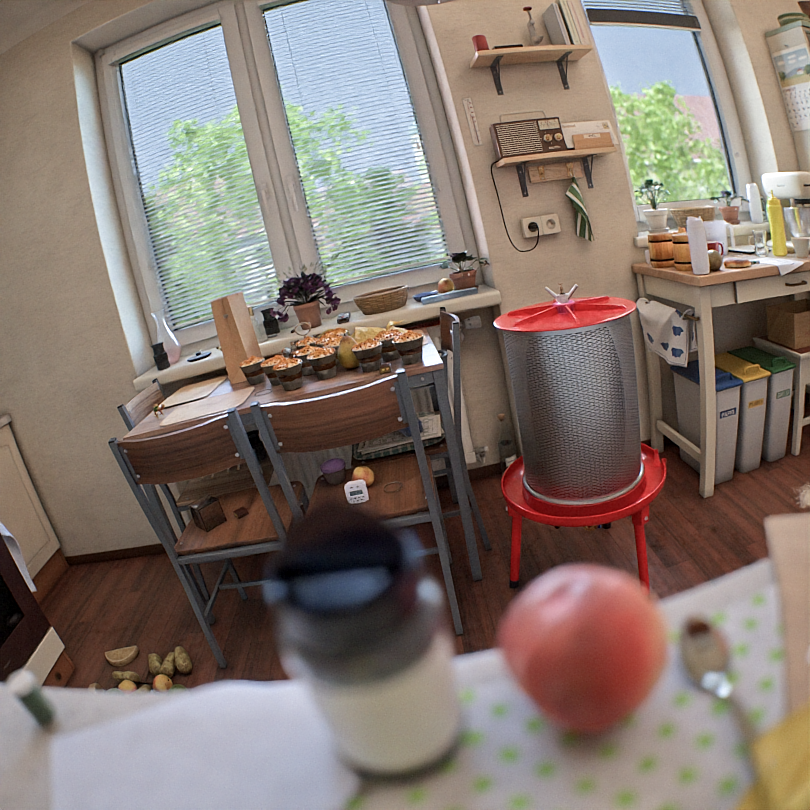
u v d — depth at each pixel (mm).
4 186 1772
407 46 1876
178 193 2037
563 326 1207
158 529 1382
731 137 1982
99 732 291
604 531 1794
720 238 1950
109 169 1999
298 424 1248
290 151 2017
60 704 319
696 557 1499
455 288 2247
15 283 1922
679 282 1674
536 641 230
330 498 232
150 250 2101
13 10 1313
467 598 1652
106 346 2037
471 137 1828
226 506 1678
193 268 2137
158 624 1808
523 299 2033
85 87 1751
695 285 1528
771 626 253
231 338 1832
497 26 1670
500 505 2154
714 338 2095
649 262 1915
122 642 1717
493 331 2212
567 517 1313
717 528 1593
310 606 219
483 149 1843
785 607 256
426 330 1972
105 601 2010
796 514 1486
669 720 224
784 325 1757
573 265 1992
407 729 217
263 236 2118
